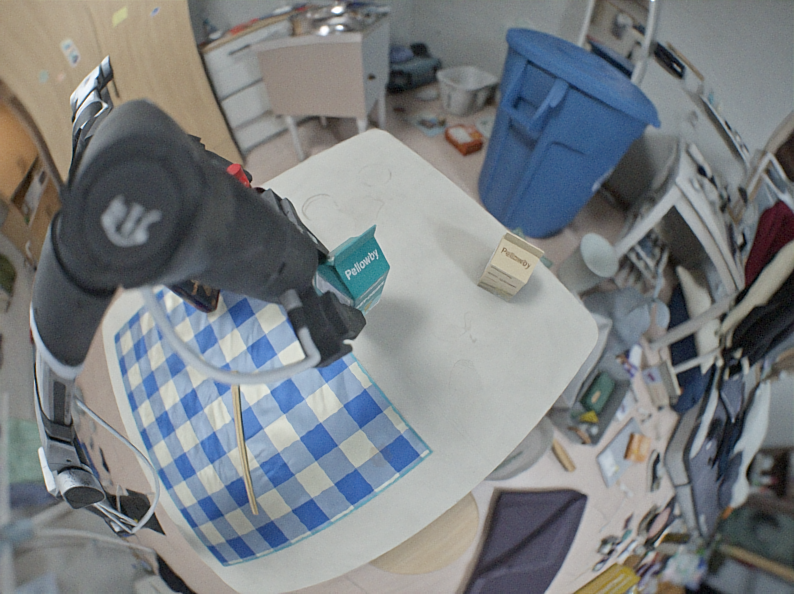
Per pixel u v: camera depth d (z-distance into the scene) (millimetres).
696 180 606
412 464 299
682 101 649
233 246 111
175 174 67
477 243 442
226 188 98
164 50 597
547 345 369
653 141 1035
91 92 90
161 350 343
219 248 102
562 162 876
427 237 445
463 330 379
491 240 446
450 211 470
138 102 63
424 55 1833
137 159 52
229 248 109
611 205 1491
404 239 442
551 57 616
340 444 308
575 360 358
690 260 1099
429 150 1603
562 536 640
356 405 330
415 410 331
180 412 305
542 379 347
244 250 118
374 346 366
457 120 1776
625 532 593
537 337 374
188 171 70
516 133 939
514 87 765
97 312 65
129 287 78
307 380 342
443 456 305
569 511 684
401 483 289
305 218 458
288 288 164
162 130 57
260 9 1079
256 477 278
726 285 519
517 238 321
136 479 674
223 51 942
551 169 928
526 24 968
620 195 1466
